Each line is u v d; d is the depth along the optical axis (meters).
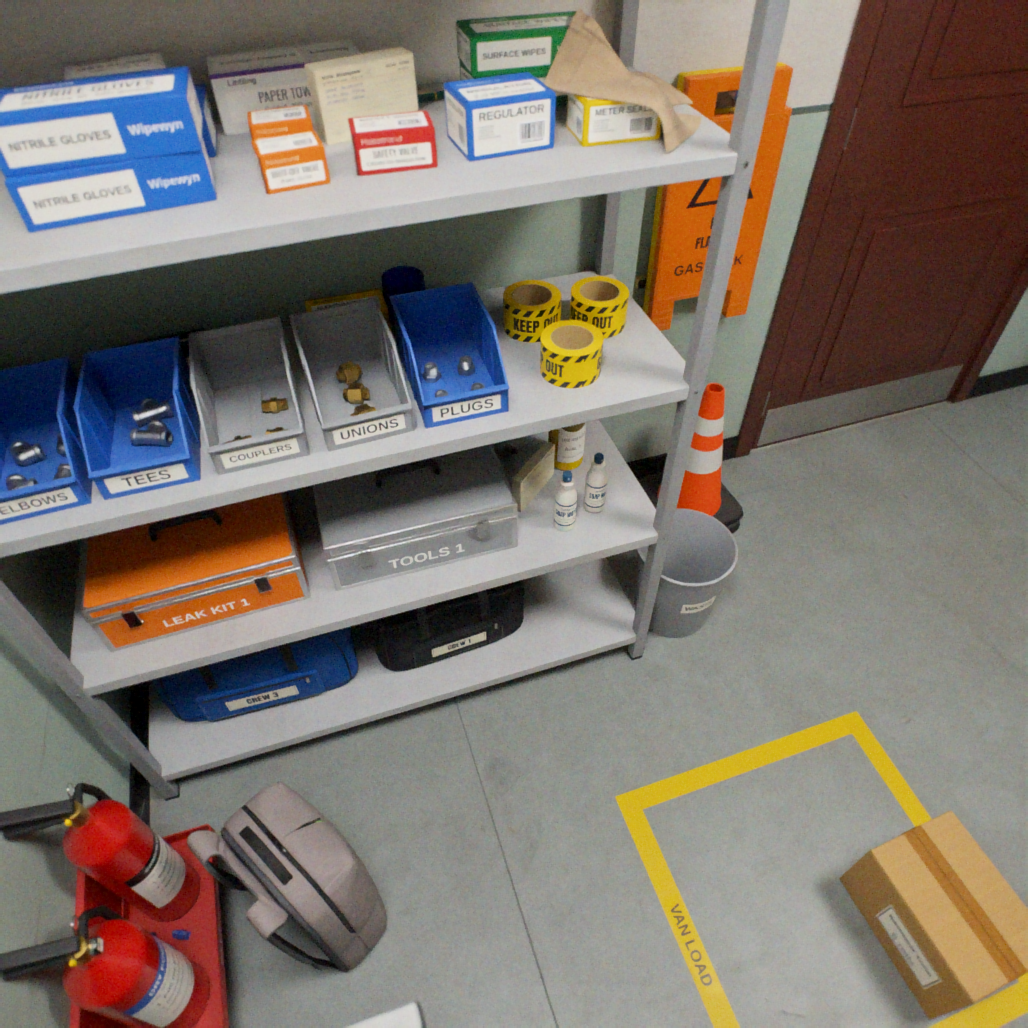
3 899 1.088
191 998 1.294
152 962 1.156
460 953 1.541
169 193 0.907
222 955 1.412
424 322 1.371
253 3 1.093
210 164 1.014
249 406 1.293
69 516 1.122
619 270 1.658
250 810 1.340
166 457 1.124
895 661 2.014
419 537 1.492
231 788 1.787
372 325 1.342
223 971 1.393
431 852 1.683
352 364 1.322
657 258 1.808
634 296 1.949
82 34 1.051
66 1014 1.172
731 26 1.523
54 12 1.022
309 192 0.947
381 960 1.532
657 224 1.768
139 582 1.379
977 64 1.766
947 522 2.364
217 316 1.429
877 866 1.477
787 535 2.332
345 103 1.027
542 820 1.731
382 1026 0.716
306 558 1.595
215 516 1.457
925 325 2.410
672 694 1.954
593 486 1.615
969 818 1.719
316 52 1.089
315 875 1.257
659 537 1.639
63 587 1.606
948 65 1.743
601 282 1.446
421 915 1.592
